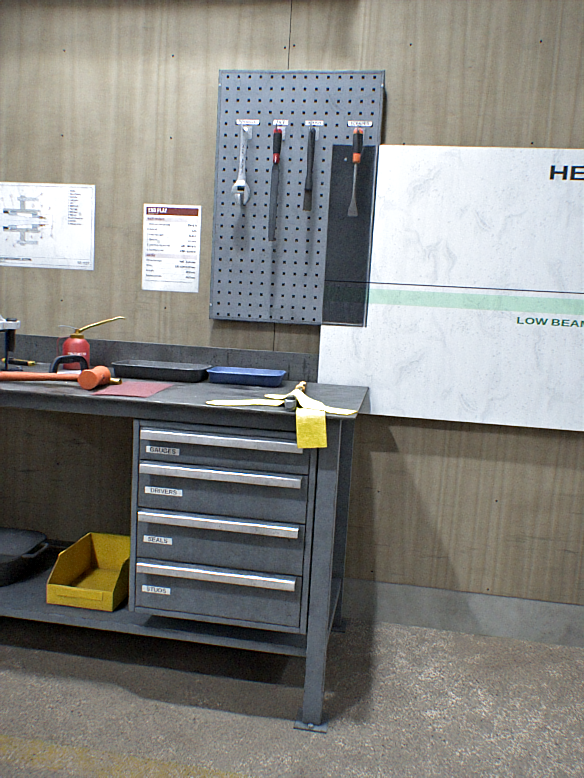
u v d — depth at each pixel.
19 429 2.608
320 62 2.273
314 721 1.824
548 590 2.354
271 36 2.289
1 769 1.600
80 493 2.598
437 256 2.246
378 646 2.284
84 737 1.732
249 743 1.745
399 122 2.255
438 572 2.409
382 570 2.441
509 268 2.214
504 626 2.394
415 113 2.243
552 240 2.183
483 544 2.372
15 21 2.425
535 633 2.380
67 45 2.405
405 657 2.222
